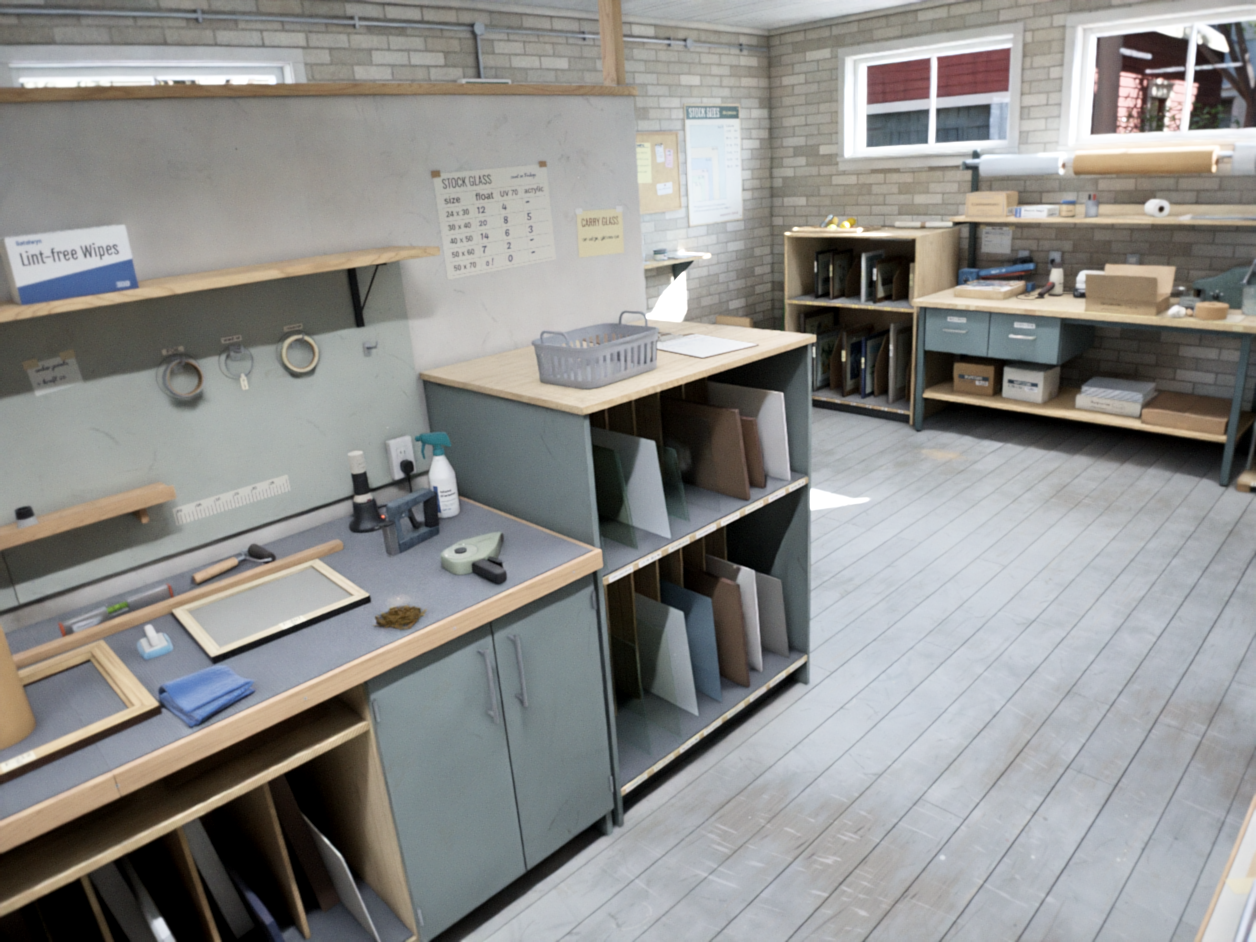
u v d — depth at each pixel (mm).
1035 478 4726
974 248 5721
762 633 3003
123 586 2028
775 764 2632
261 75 4021
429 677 1818
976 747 2631
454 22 4583
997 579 3654
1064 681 2918
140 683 1591
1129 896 2044
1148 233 4961
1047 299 5119
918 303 5354
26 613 1886
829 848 2287
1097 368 5390
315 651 1708
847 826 2359
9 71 3237
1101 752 2556
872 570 3821
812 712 2869
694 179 6130
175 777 1598
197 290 1807
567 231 2787
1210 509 4167
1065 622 3281
